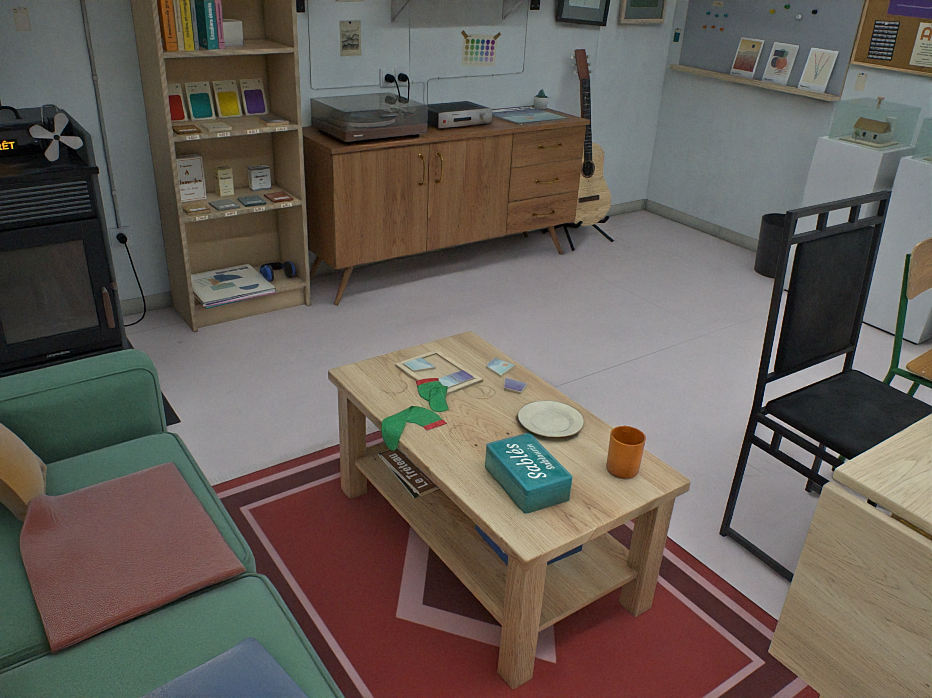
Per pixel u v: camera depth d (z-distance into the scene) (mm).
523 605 1642
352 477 2305
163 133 2926
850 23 3681
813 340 2077
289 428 2666
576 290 3834
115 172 3109
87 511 1588
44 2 2735
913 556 1227
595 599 1854
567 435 1918
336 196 3265
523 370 2233
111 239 3197
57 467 1731
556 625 1940
